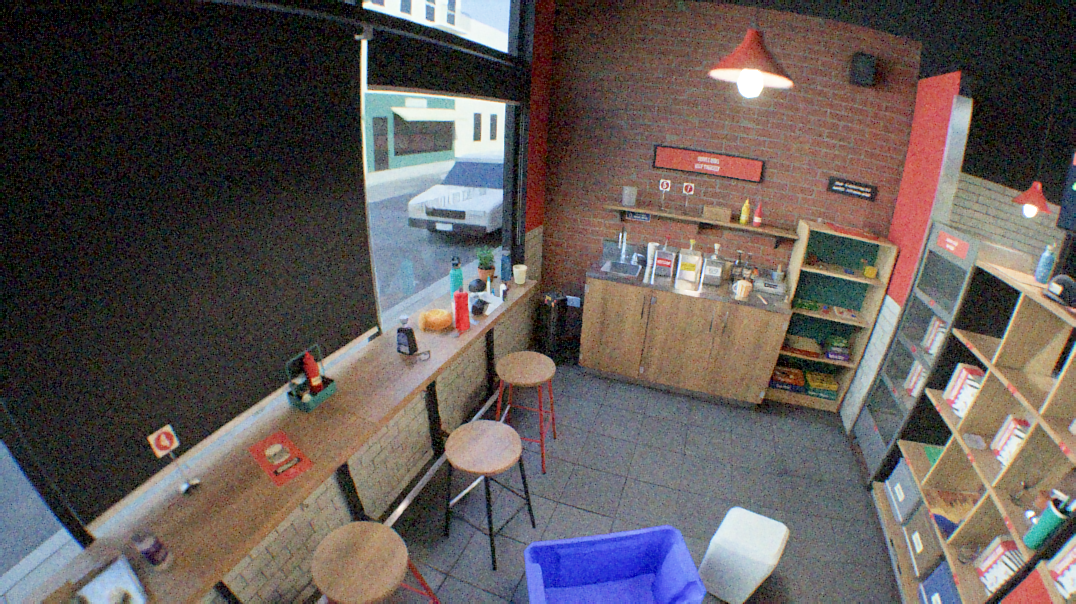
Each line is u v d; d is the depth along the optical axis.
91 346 0.669
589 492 2.248
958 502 1.449
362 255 1.668
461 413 2.705
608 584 1.698
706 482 2.323
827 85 2.348
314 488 1.069
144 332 0.819
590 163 3.188
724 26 2.439
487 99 2.330
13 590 0.755
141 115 0.690
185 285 0.932
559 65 2.949
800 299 2.887
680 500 2.196
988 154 2.015
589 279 2.998
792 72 2.407
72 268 0.601
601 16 2.692
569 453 2.541
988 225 2.192
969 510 1.386
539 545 1.572
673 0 2.479
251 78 0.974
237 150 1.006
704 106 2.727
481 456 1.621
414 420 2.163
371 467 1.840
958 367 1.614
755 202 2.867
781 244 2.911
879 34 2.052
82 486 0.623
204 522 0.832
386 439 1.935
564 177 3.305
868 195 2.516
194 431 0.996
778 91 2.495
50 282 0.549
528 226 3.216
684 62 2.644
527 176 3.000
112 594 0.521
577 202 3.352
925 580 1.393
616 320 3.051
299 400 1.323
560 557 1.603
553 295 3.308
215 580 0.712
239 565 1.089
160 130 0.755
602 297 3.018
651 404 3.049
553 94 3.060
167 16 0.654
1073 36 1.305
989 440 1.344
